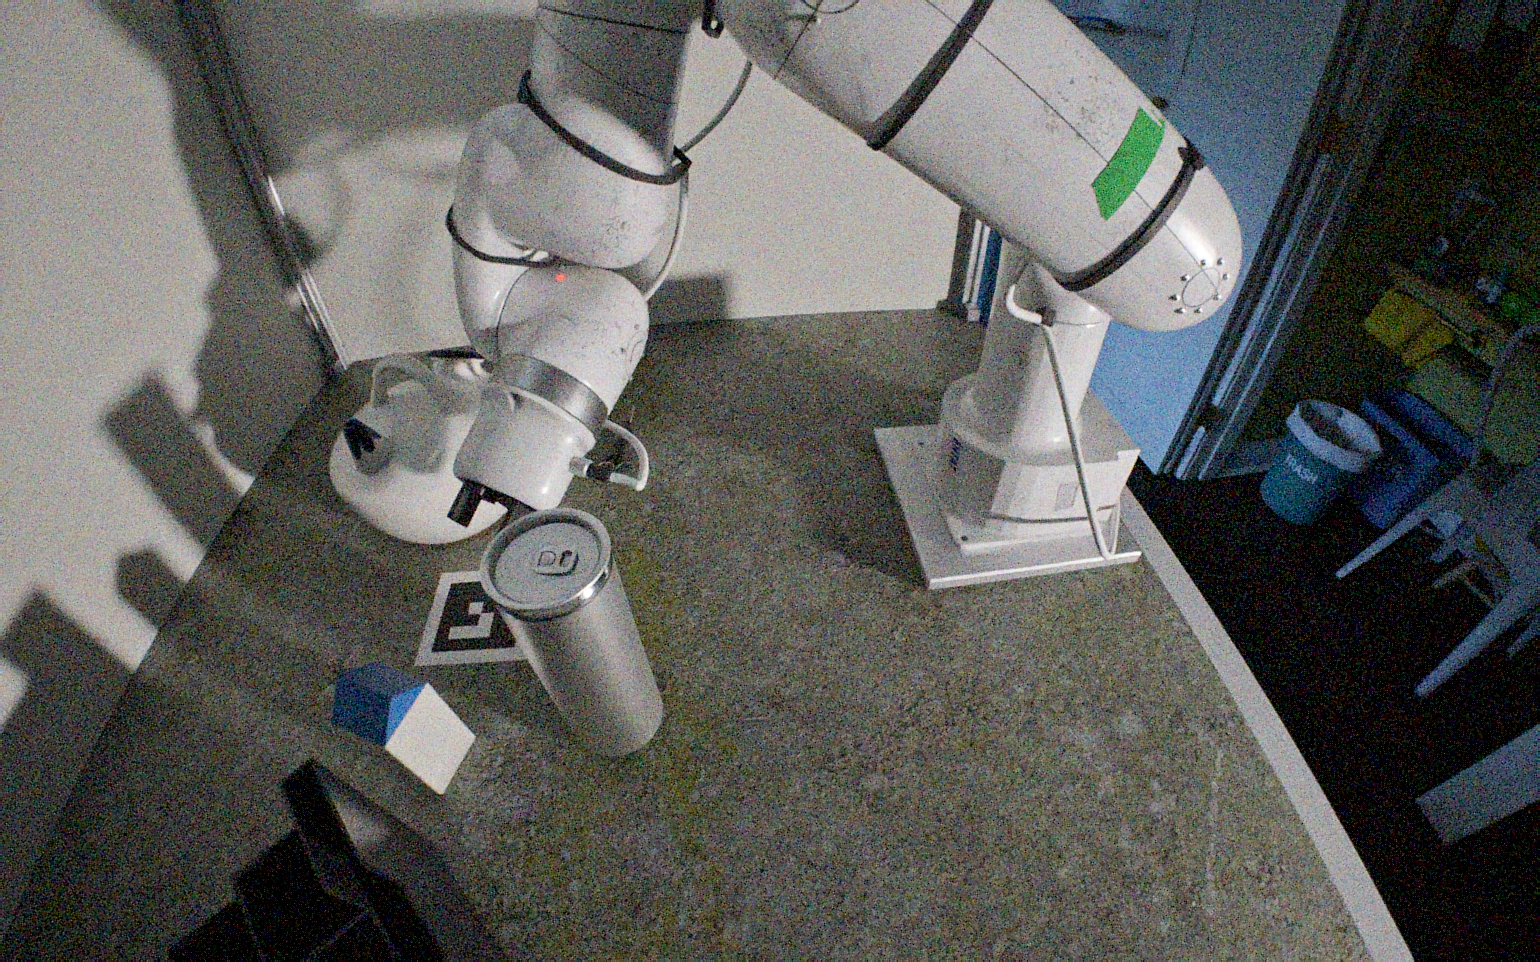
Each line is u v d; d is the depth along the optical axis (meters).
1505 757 0.785
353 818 0.215
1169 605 0.422
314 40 0.450
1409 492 1.434
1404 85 0.944
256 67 0.452
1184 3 1.230
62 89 0.288
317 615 0.413
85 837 0.270
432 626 0.410
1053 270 0.244
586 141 0.270
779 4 0.168
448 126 0.536
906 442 0.543
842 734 0.358
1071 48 0.177
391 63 0.483
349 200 0.564
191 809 0.296
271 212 0.535
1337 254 1.241
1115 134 0.192
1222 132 1.235
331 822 0.231
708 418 0.590
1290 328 1.352
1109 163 0.198
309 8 0.430
